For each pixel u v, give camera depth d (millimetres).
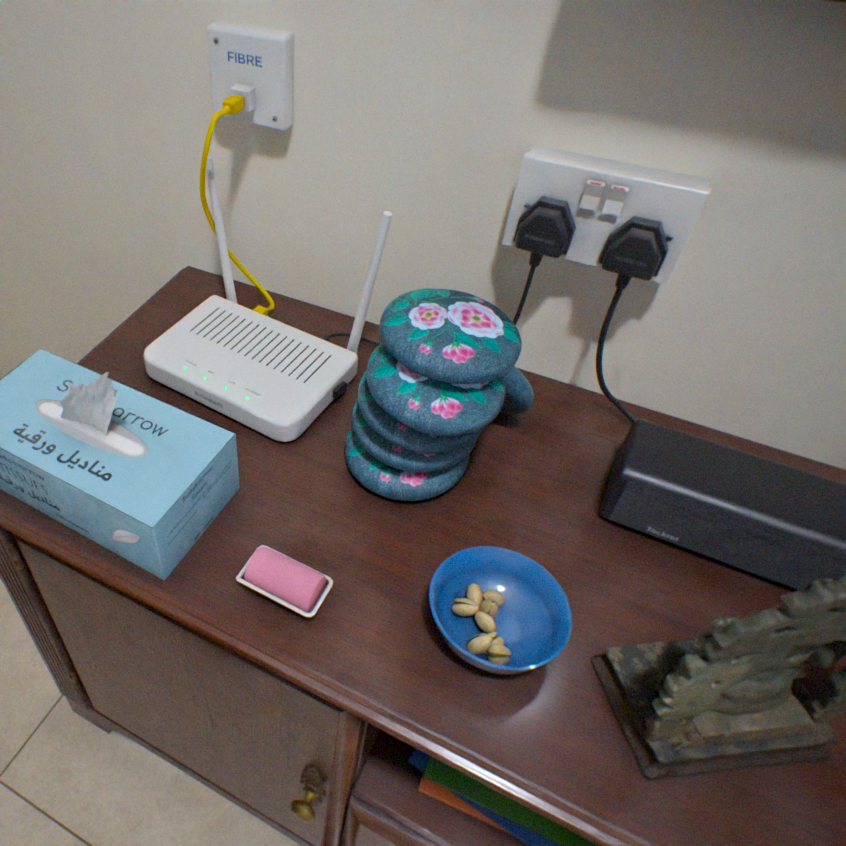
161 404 649
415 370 556
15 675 1128
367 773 724
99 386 589
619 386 756
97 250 1046
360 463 658
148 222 956
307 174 784
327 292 877
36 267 1150
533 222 634
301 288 894
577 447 698
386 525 639
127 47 796
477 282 763
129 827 972
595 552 613
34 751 1046
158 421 634
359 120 713
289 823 860
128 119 861
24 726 1072
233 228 887
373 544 625
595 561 607
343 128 727
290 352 761
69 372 683
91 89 860
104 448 614
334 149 748
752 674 411
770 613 369
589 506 647
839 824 464
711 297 651
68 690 1002
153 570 604
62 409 650
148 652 718
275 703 632
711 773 487
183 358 759
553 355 773
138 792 1002
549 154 630
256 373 739
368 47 663
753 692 453
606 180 604
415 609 580
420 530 634
